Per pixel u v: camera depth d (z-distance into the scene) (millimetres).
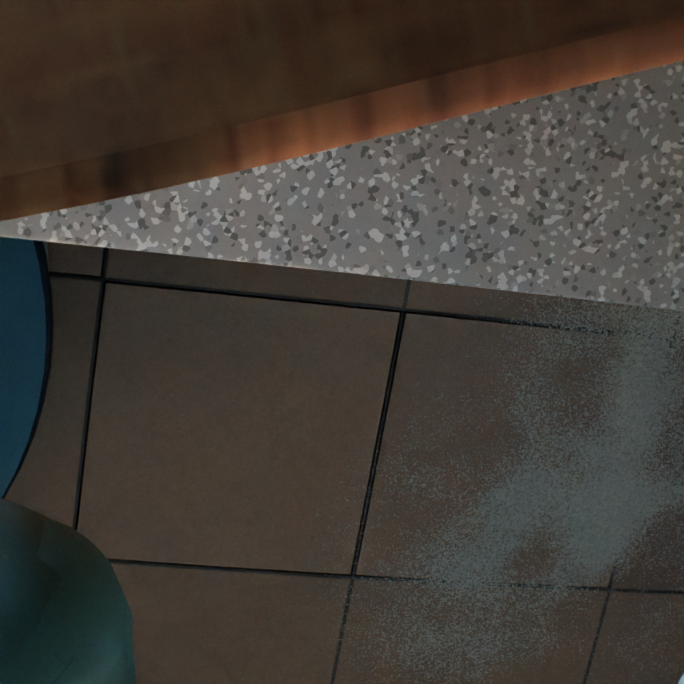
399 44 73
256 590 1582
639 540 1655
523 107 496
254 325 1478
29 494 1494
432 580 1619
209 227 490
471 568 1623
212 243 492
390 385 1529
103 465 1499
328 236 499
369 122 75
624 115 504
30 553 88
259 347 1487
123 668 92
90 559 91
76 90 73
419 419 1549
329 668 1634
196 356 1477
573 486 1612
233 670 1612
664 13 75
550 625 1671
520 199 507
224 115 73
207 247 492
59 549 90
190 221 488
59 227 480
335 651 1628
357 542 1585
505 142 499
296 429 1526
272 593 1587
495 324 1528
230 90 73
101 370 1463
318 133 75
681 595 1694
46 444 1479
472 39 74
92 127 74
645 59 77
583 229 516
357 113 74
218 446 1516
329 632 1618
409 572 1611
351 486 1561
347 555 1588
